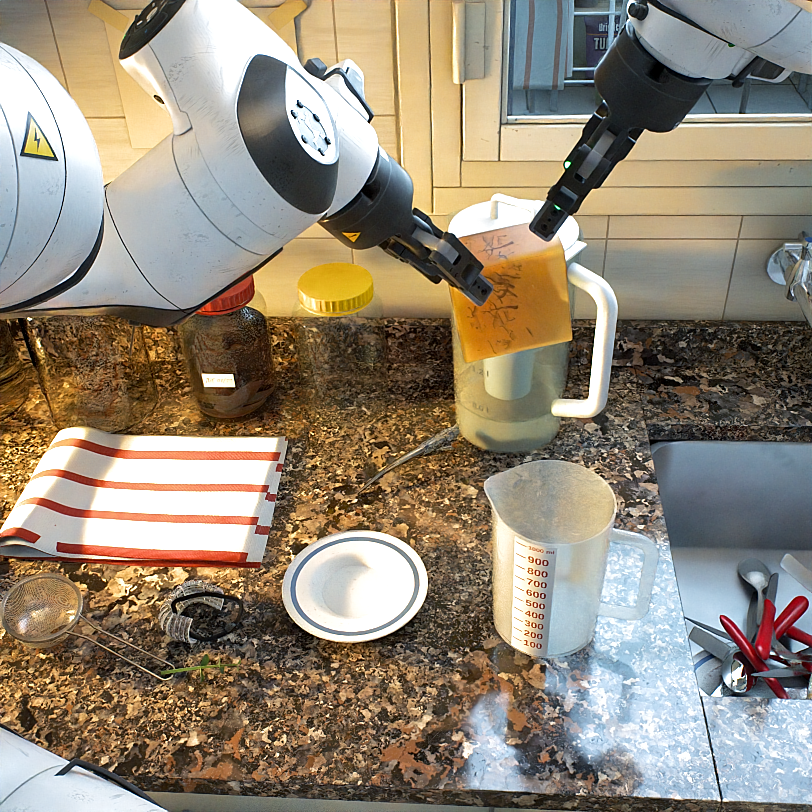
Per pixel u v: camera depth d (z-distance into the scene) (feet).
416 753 2.605
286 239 1.963
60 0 3.267
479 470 3.494
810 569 3.947
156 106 3.467
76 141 1.246
